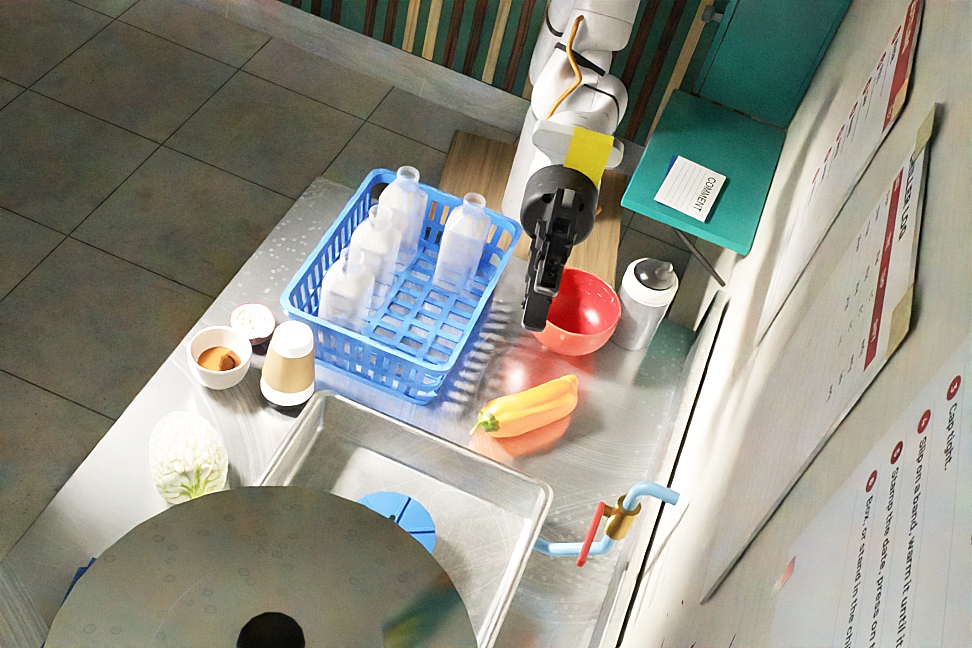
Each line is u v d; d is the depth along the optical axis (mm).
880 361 559
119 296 2439
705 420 1182
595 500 1298
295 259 1456
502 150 1801
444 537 1214
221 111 2924
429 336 1409
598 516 1079
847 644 439
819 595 502
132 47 3024
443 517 1230
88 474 1183
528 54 2919
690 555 909
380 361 1290
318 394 1225
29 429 2172
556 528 1261
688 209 1477
